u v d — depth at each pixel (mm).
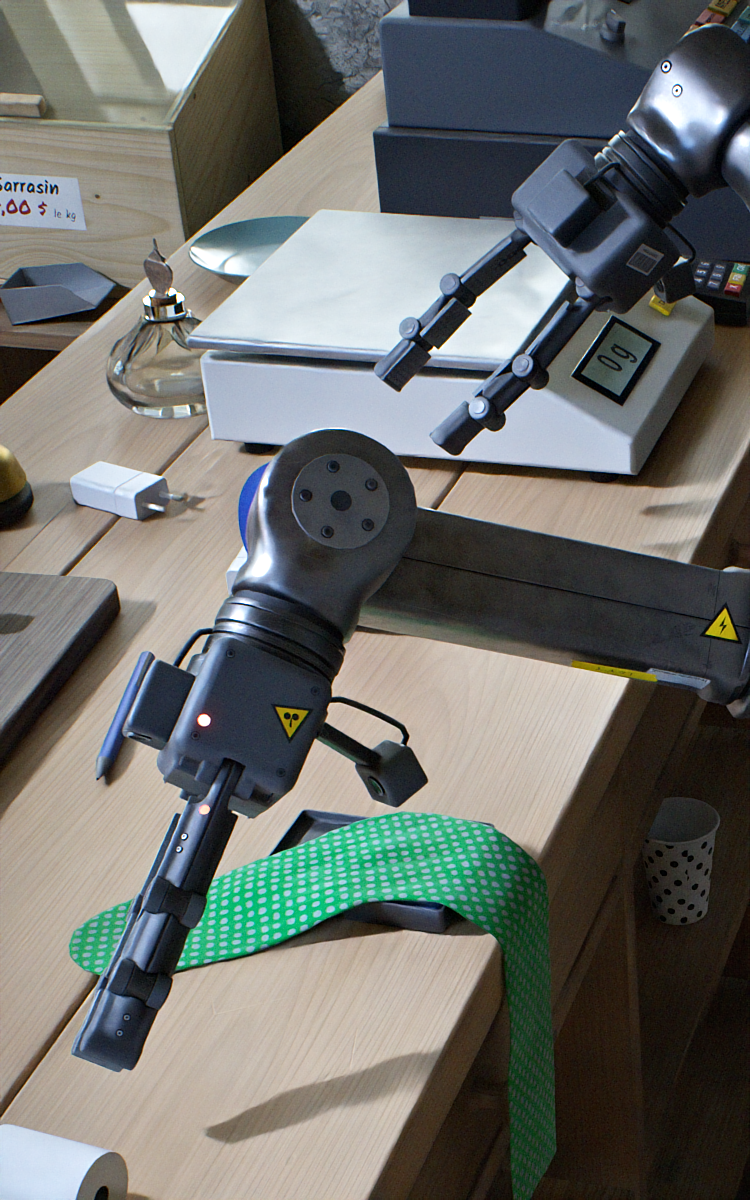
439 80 2090
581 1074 1821
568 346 1775
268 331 1751
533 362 1569
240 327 1758
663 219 1567
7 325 2718
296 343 1732
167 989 1086
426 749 1462
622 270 1552
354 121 2466
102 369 1949
